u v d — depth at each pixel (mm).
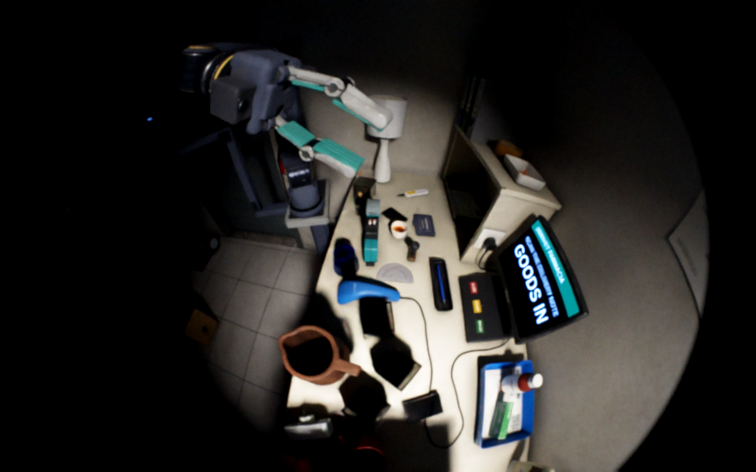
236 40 476
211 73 78
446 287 582
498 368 412
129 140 659
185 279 1370
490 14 326
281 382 1001
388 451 280
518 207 438
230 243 1727
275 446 675
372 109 115
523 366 402
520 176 396
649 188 109
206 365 930
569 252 362
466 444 280
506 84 411
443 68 594
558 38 196
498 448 253
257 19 365
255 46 148
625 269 177
